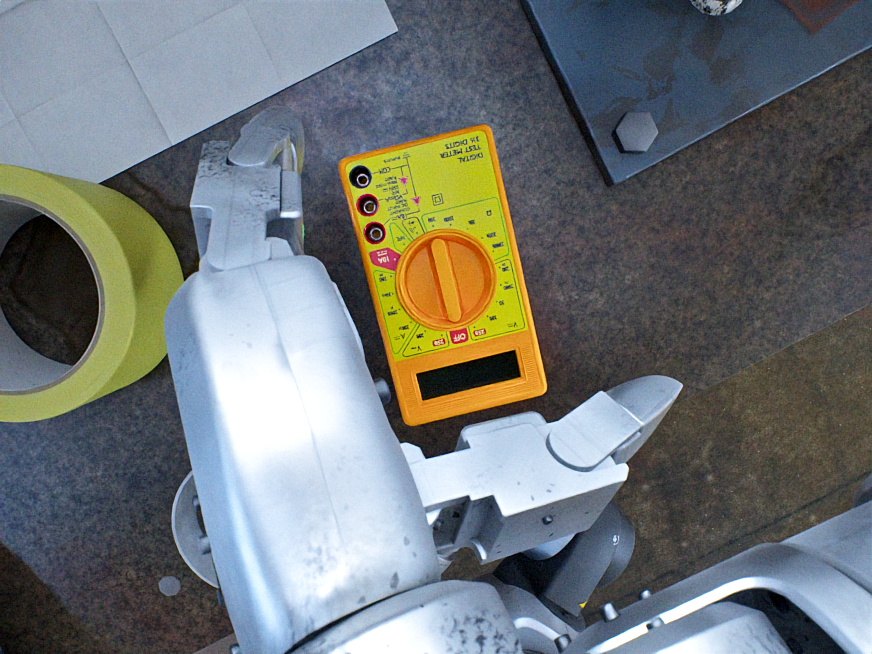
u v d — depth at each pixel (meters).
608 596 1.252
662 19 0.245
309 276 0.120
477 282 0.252
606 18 0.244
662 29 0.246
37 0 0.247
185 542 0.271
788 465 1.219
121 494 0.280
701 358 0.277
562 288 0.271
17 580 0.285
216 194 0.140
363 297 0.269
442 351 0.249
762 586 0.100
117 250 0.215
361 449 0.101
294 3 0.249
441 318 0.253
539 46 0.255
